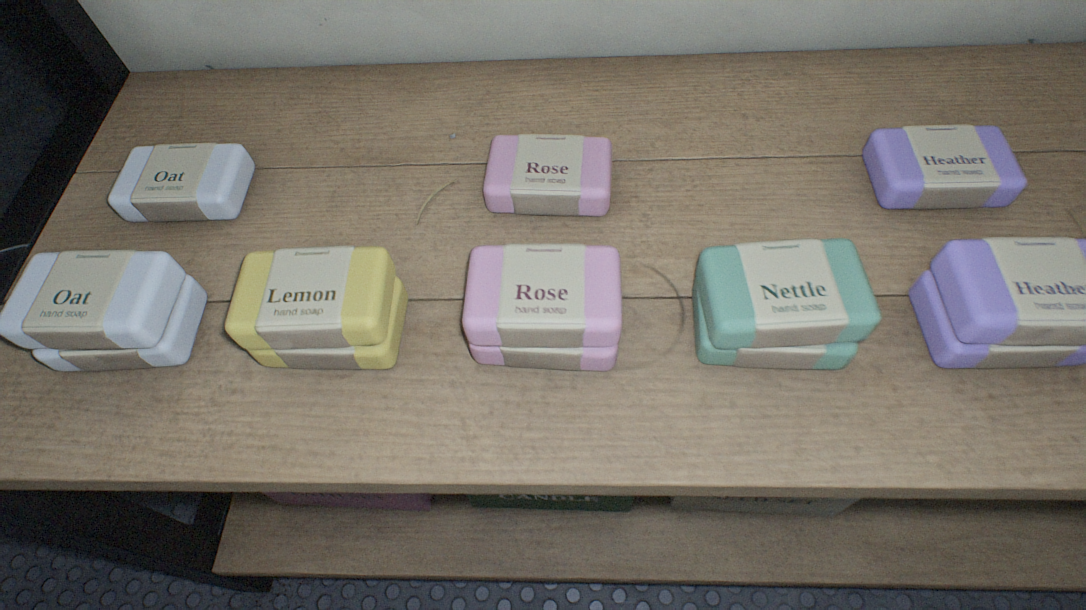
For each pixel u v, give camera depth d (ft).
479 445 1.173
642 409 1.192
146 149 1.515
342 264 1.180
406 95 1.703
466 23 1.677
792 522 2.187
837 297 1.082
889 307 1.276
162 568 2.104
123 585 2.708
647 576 2.124
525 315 1.099
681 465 1.132
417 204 1.495
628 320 1.295
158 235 1.491
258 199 1.533
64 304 1.169
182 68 1.826
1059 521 2.139
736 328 1.073
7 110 4.434
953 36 1.671
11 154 4.190
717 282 1.116
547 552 2.183
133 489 1.233
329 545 2.238
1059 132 1.498
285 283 1.165
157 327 1.198
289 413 1.230
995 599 2.487
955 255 1.124
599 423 1.182
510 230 1.438
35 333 1.157
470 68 1.747
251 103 1.722
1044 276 1.080
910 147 1.378
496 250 1.180
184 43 1.753
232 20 1.687
